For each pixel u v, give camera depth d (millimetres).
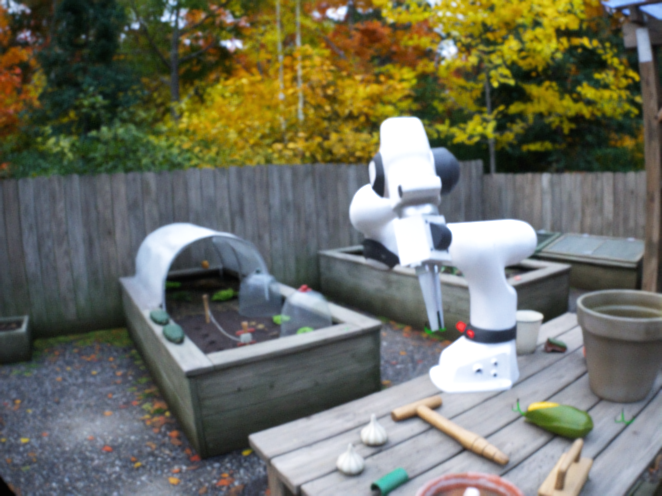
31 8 26824
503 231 1015
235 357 2074
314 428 879
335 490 675
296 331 2694
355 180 5412
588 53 15803
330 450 797
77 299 3741
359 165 5432
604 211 5143
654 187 2135
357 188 5435
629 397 839
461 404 948
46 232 3561
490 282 1003
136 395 2643
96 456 1909
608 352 844
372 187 899
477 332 1042
